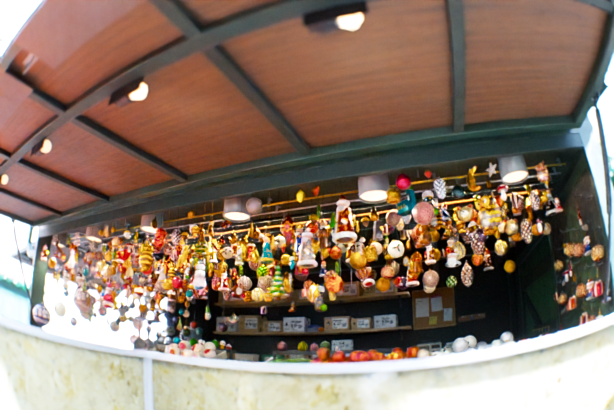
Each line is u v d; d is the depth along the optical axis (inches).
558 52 27.36
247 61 32.73
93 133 39.97
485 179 59.45
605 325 22.50
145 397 36.94
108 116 38.55
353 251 68.71
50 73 27.41
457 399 27.13
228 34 27.36
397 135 48.25
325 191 64.88
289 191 64.83
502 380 26.14
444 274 134.88
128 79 31.04
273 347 148.50
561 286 61.70
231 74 33.05
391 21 27.63
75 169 51.63
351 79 36.46
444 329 127.51
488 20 25.67
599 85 28.72
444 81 36.13
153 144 47.33
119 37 25.99
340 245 78.19
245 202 63.47
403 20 27.38
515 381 25.57
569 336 24.15
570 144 41.96
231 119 43.20
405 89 38.09
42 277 81.91
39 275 80.82
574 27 22.47
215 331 150.16
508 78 34.06
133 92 30.88
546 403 23.24
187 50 28.62
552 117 40.59
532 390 24.47
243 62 32.82
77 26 21.22
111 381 32.68
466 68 33.42
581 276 49.77
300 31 29.05
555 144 43.01
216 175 56.94
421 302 134.05
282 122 42.94
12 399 17.59
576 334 23.86
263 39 29.80
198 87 36.03
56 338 26.22
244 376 34.80
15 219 72.09
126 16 23.64
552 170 54.65
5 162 41.65
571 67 29.12
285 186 56.34
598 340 22.90
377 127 46.70
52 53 23.12
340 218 52.72
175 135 45.64
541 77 32.58
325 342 77.83
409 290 137.77
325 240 59.75
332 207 71.45
